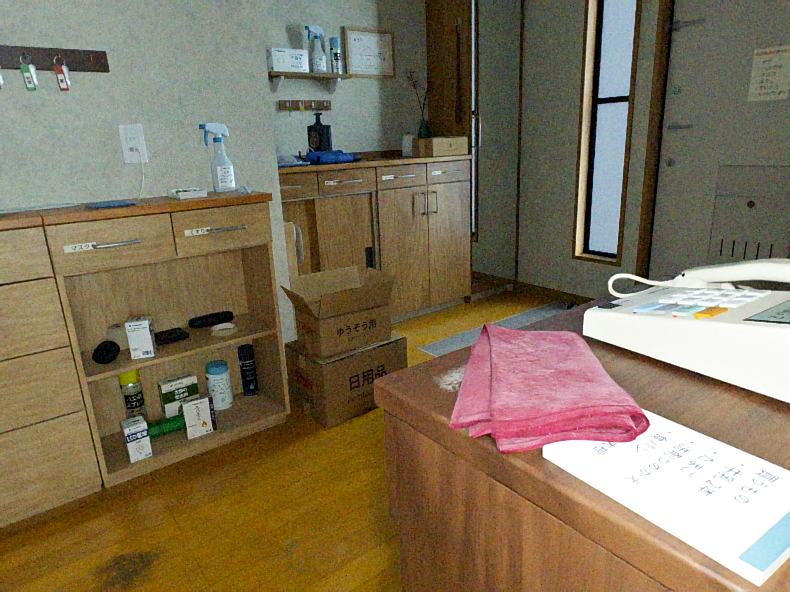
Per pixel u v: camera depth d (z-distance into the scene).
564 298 3.229
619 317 0.478
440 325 2.912
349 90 2.878
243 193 1.715
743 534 0.252
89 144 1.611
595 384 0.380
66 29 1.521
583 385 0.381
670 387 0.415
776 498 0.275
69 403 1.463
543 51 3.007
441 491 0.406
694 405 0.387
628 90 2.762
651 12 2.502
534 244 3.338
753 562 0.235
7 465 1.403
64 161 1.581
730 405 0.385
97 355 1.586
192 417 1.746
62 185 1.590
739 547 0.244
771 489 0.282
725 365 0.406
